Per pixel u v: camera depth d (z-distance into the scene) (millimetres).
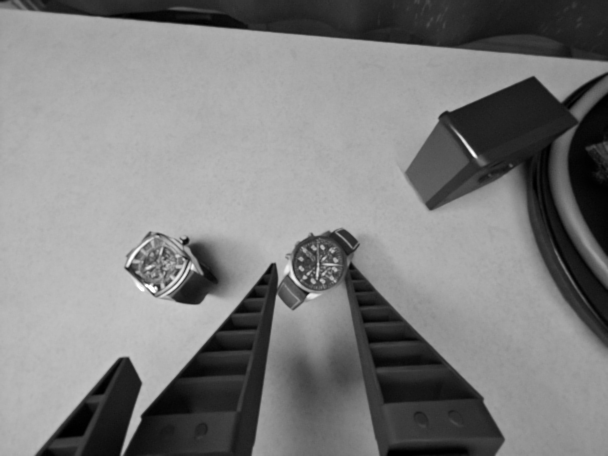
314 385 202
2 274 238
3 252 245
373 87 291
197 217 249
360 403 197
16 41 335
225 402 114
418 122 275
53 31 338
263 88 296
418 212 243
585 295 187
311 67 304
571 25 285
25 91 307
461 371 202
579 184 242
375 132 273
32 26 342
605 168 212
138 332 219
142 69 312
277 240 240
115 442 80
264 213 248
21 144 283
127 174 267
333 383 202
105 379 88
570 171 246
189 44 322
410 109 280
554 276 211
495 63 296
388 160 262
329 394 200
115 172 268
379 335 131
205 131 280
